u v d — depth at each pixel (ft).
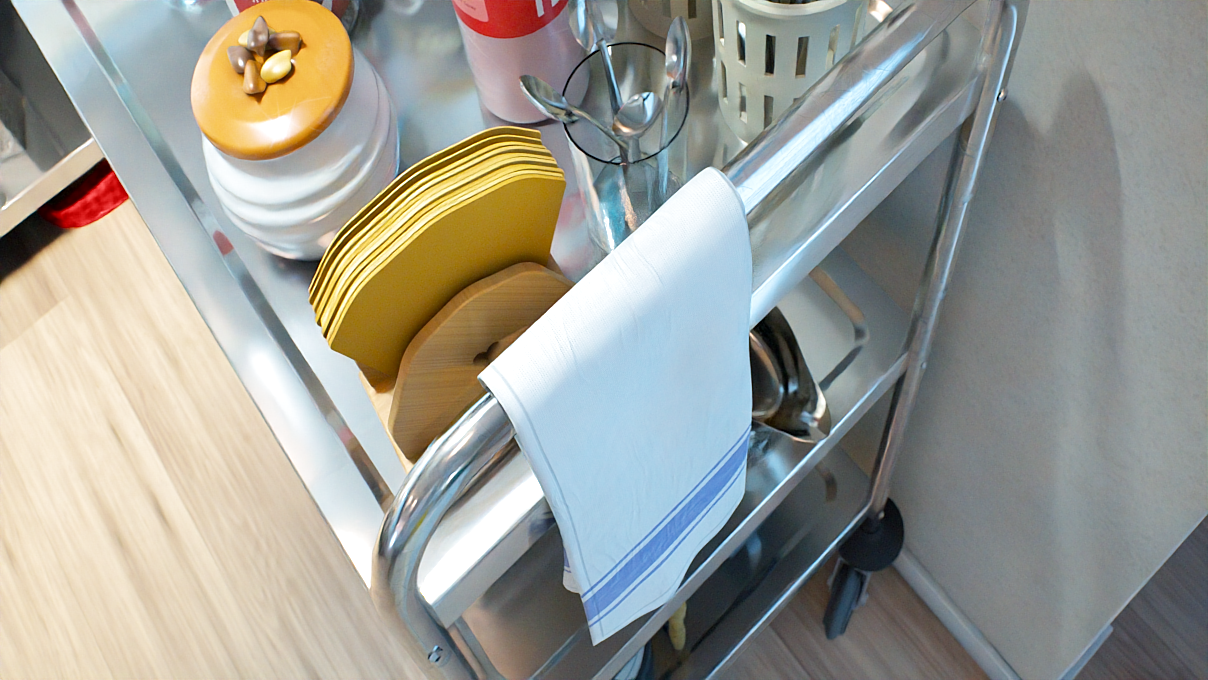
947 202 2.735
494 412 1.707
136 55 2.709
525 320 2.048
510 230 1.908
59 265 6.246
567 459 1.833
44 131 5.780
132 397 5.820
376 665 5.063
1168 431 2.900
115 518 5.530
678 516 2.292
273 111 2.091
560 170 1.916
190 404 5.762
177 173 2.522
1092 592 3.685
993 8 2.227
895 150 2.312
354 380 2.250
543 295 2.029
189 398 5.778
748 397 2.222
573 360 1.725
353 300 1.780
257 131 2.082
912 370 3.377
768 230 2.263
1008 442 3.627
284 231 2.222
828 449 3.319
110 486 5.610
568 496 1.906
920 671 4.781
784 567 4.196
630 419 1.943
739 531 3.157
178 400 5.780
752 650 4.900
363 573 2.047
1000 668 4.580
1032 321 3.153
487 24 2.232
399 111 2.538
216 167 2.194
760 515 3.215
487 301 1.934
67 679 5.200
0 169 5.703
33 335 6.062
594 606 2.271
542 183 1.875
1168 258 2.563
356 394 2.235
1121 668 4.692
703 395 2.031
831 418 2.951
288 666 5.107
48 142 5.744
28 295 6.182
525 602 3.146
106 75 2.663
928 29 1.952
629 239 1.795
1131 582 3.447
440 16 2.649
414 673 5.027
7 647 5.303
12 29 6.134
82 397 5.855
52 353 5.997
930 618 4.872
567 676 3.021
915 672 4.782
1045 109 2.645
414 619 1.879
